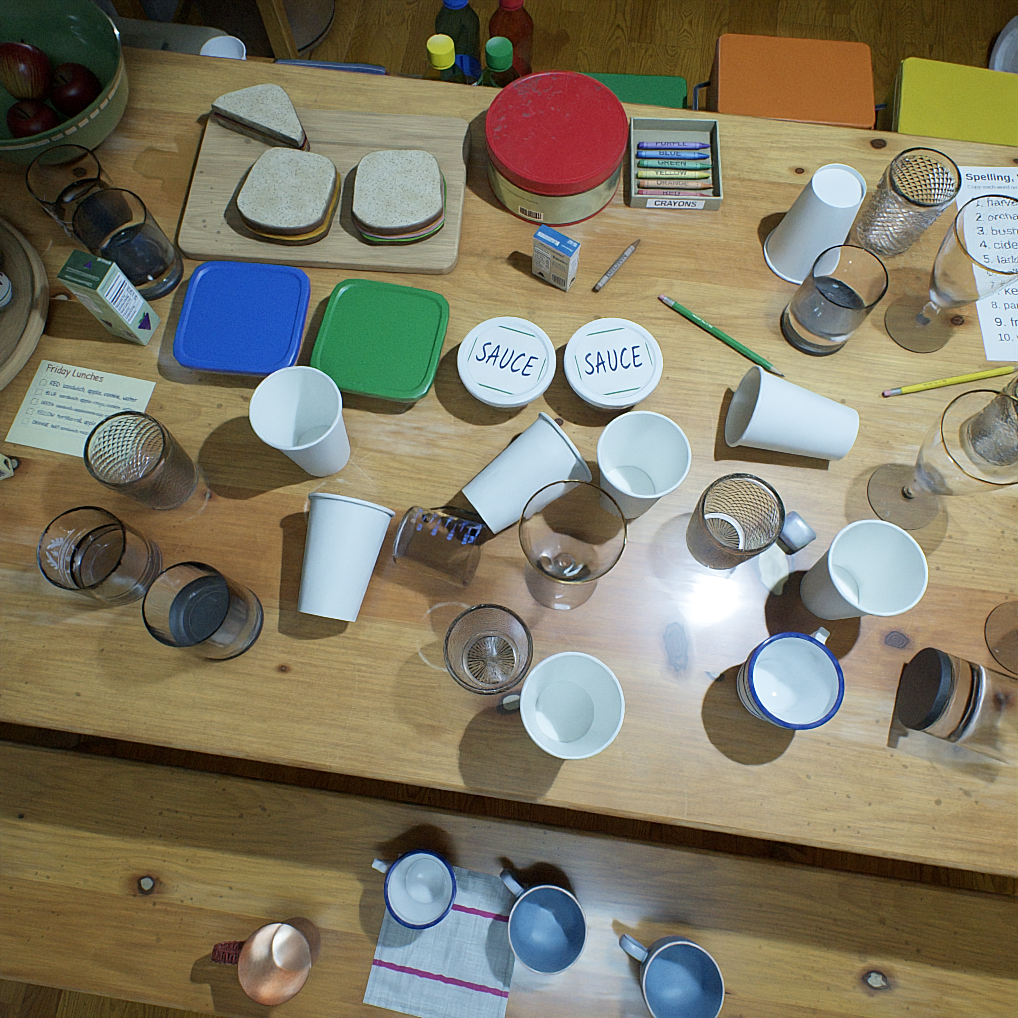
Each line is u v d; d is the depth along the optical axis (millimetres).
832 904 971
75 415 855
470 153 969
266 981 900
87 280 780
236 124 944
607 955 953
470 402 860
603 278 902
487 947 955
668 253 922
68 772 1021
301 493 827
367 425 852
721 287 907
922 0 2060
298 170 900
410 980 943
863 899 973
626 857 988
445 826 1000
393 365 829
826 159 966
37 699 759
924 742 746
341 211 922
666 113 989
